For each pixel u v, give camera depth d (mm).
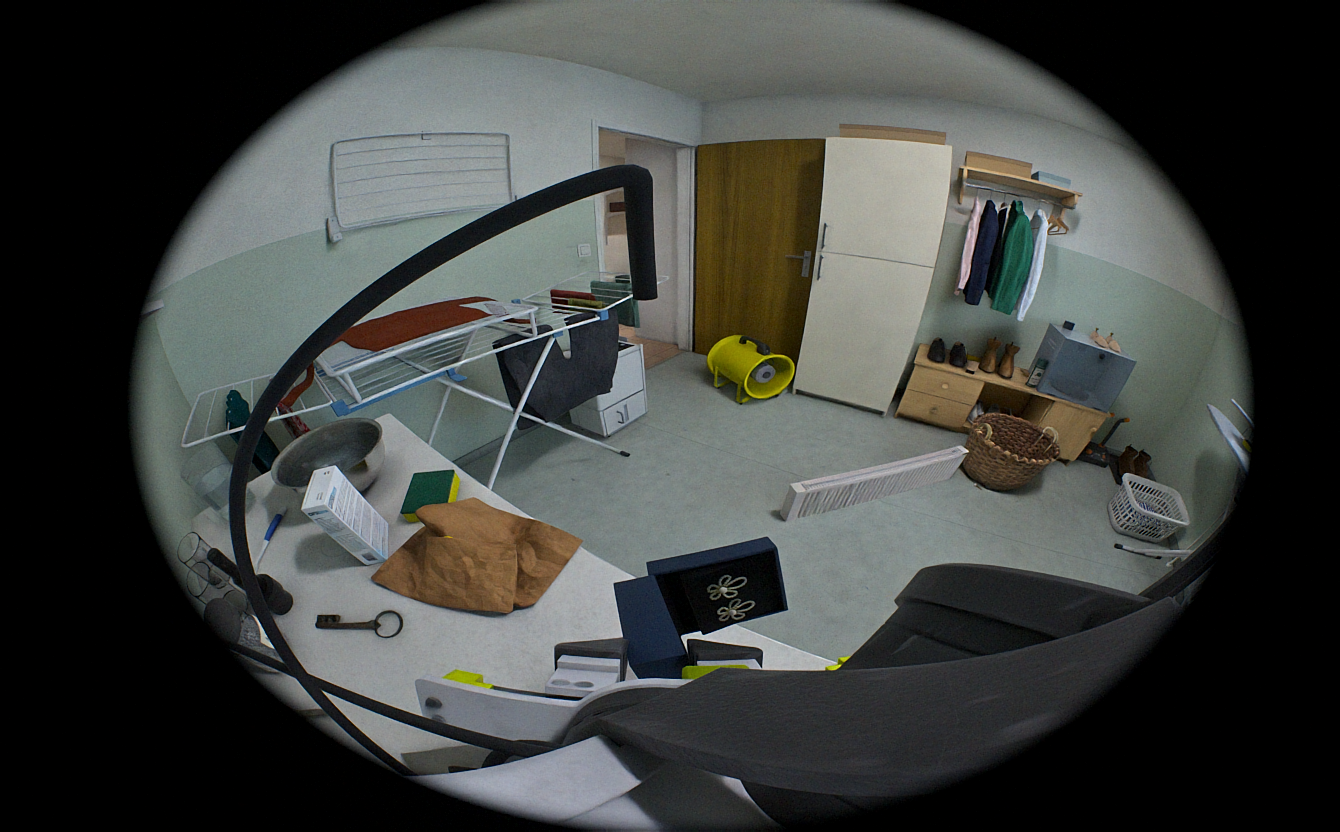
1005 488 1490
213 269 527
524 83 998
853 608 1054
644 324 3346
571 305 1483
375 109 644
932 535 1327
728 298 2632
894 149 1269
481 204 1257
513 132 1149
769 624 1020
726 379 2657
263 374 834
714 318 2800
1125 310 1291
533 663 286
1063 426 1564
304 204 700
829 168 1493
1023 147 1119
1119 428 1606
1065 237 1315
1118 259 1169
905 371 2350
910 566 1196
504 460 1787
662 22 695
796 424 2122
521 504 1511
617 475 1712
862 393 2153
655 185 2455
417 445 626
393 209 984
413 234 1103
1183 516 862
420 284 1230
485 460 1780
